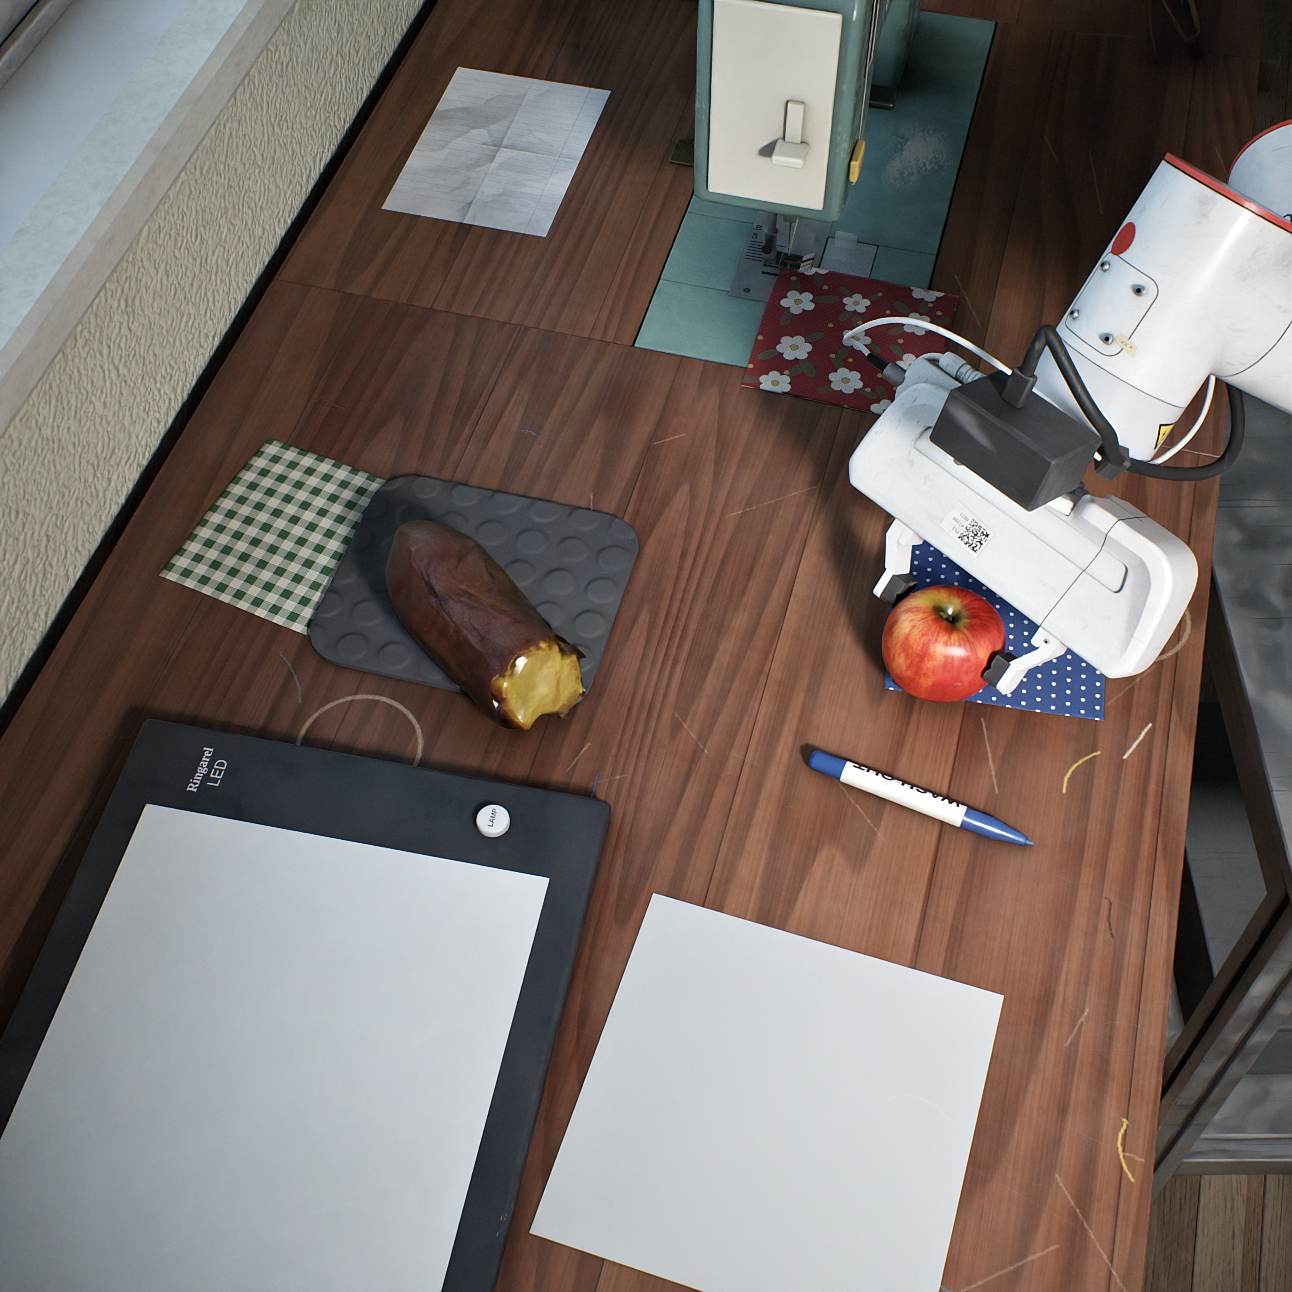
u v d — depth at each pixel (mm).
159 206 1063
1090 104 1315
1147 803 943
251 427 1117
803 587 1035
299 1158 808
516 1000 857
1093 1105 840
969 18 1384
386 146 1290
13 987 881
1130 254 848
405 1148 811
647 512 1071
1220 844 1507
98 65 1004
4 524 966
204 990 858
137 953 870
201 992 858
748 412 1122
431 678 991
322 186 1304
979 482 927
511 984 862
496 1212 795
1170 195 834
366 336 1167
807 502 1075
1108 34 1369
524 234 1229
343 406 1128
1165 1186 1580
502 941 876
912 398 942
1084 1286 788
